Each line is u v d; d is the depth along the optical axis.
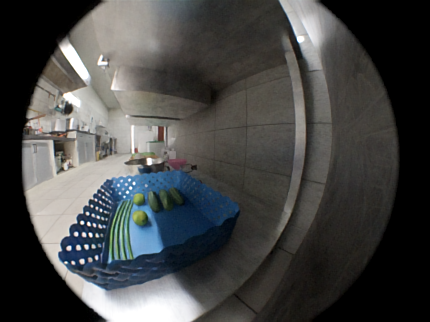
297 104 0.229
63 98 0.706
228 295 0.079
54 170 0.484
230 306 0.128
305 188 0.275
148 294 0.064
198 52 0.272
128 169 0.406
